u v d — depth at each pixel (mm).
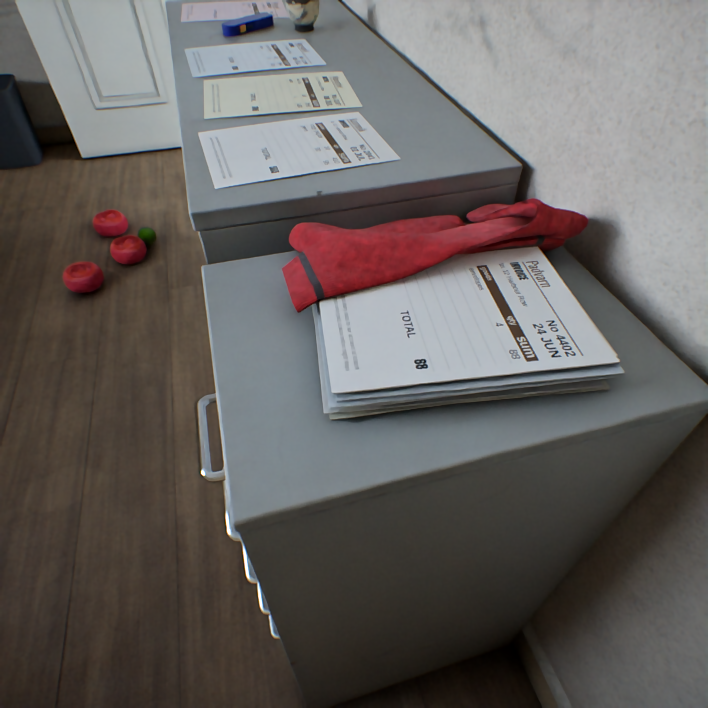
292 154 561
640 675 560
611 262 469
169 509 1051
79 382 1298
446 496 359
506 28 555
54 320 1466
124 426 1200
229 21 901
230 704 817
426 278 423
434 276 425
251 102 671
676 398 368
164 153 2246
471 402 366
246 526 306
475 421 354
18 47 2036
